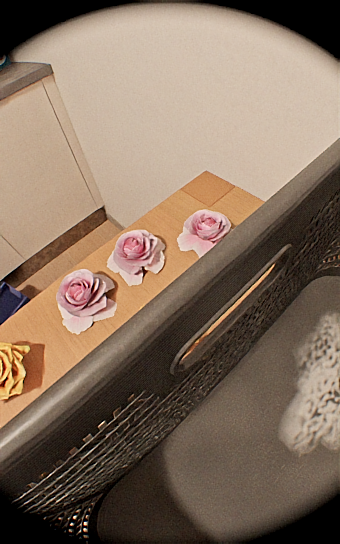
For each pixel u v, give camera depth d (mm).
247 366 323
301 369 312
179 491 257
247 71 351
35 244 1252
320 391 295
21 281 1370
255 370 319
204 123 495
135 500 255
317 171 124
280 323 346
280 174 443
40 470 90
